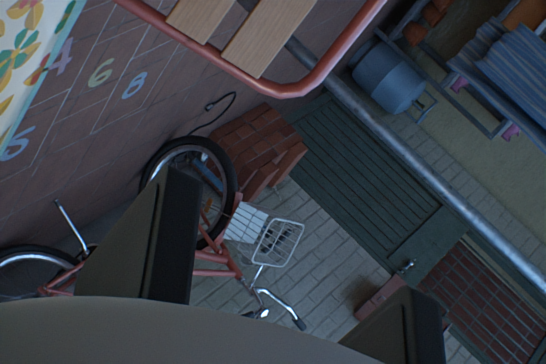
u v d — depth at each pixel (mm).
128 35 3275
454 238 5991
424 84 6305
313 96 6330
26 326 76
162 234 99
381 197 5906
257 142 5162
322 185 5681
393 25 6463
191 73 4081
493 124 6361
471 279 8377
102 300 80
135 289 96
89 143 3772
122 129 3945
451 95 6432
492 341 7991
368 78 6286
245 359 76
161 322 78
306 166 5727
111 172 4260
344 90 2947
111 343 75
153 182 107
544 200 6367
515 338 8169
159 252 97
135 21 3232
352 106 2944
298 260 5155
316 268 5187
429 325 113
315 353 80
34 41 875
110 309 78
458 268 8382
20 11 817
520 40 3776
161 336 76
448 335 5385
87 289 110
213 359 75
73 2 876
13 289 4145
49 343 74
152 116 4113
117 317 77
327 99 6249
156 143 4448
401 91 6224
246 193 5123
